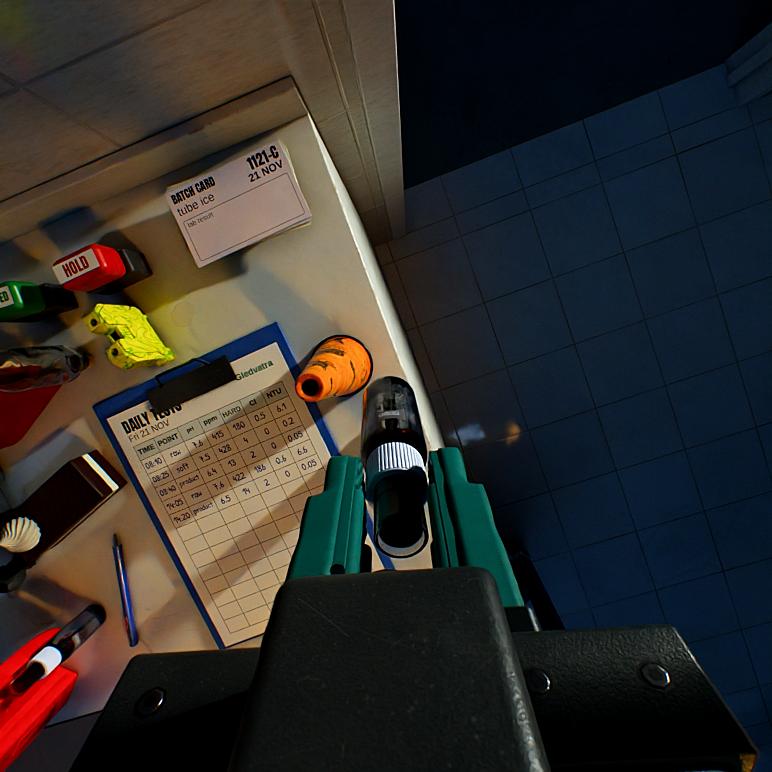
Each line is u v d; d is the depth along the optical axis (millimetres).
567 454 1348
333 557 110
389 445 169
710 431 1311
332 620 57
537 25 1206
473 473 1374
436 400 1353
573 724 62
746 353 1277
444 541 112
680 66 1196
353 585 62
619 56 1203
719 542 1351
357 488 141
